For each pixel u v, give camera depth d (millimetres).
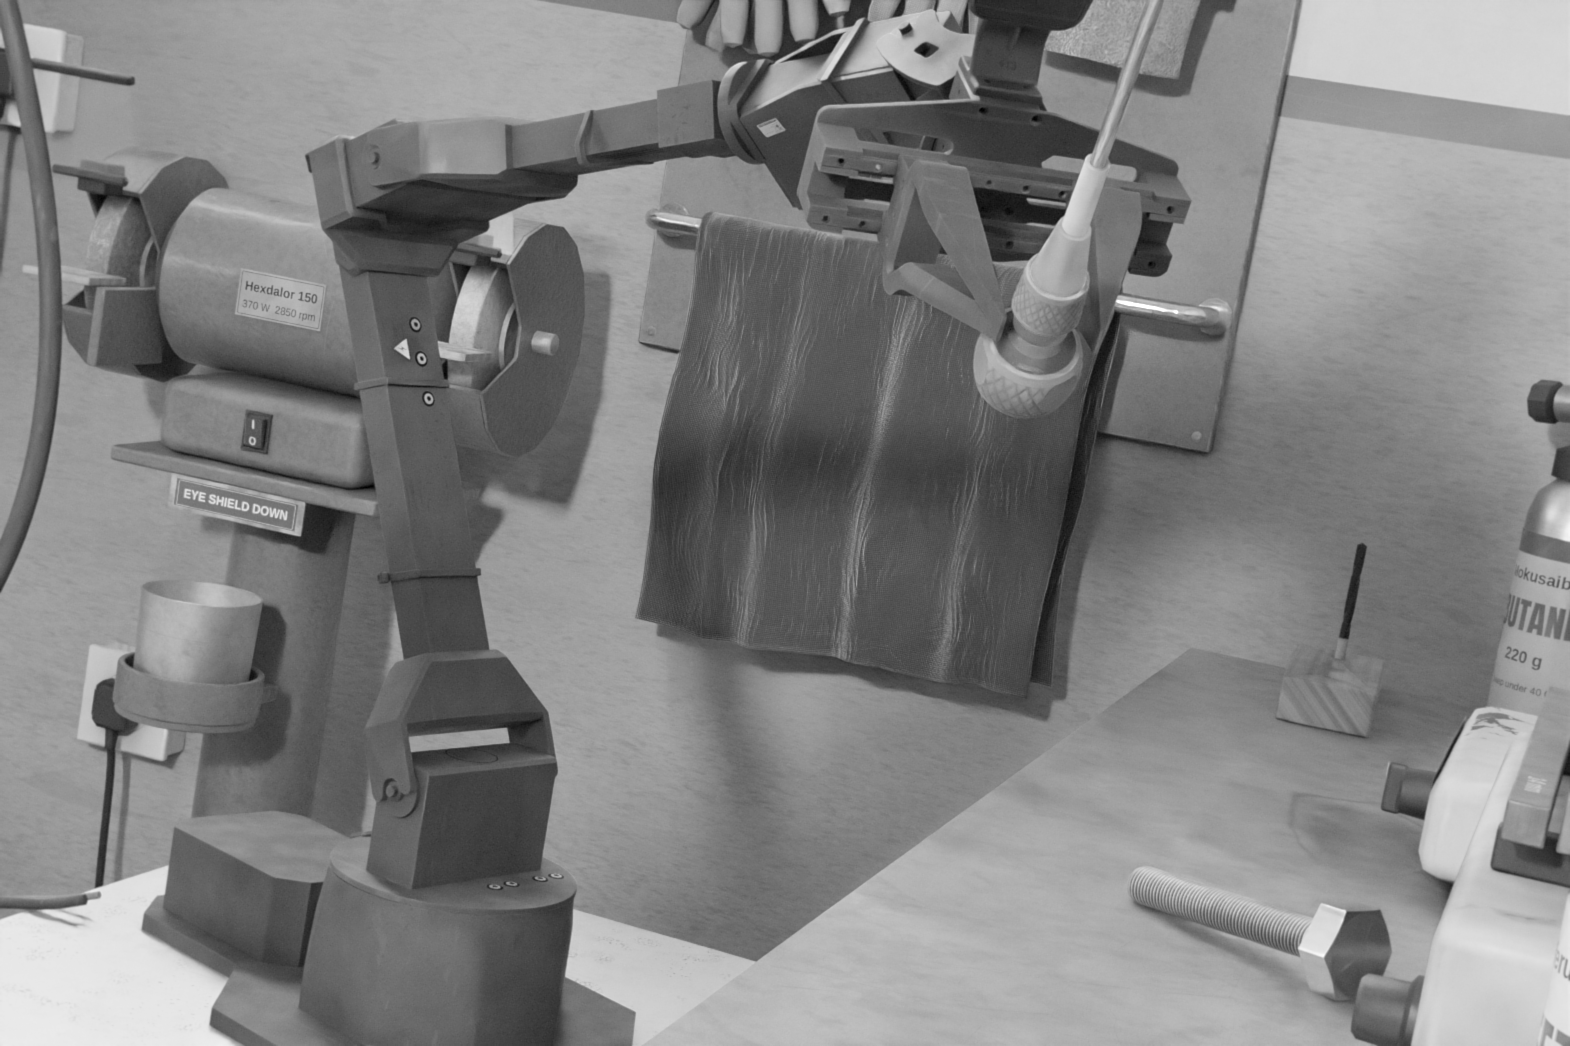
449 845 1313
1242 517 2002
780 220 2076
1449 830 1318
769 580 2017
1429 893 1354
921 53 1127
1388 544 1971
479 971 1289
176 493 1985
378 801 1305
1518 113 1917
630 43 2122
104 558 2312
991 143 1056
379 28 2189
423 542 1339
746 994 1013
